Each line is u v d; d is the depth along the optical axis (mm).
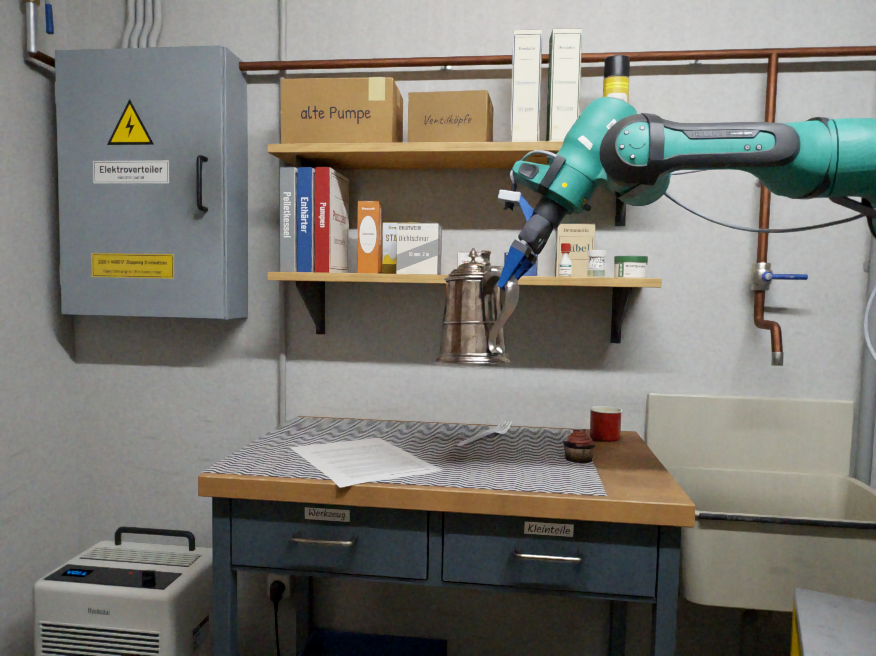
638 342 1629
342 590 1779
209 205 1595
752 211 1572
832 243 1554
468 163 1579
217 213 1594
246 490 1194
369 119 1483
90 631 1446
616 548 1140
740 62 1551
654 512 1102
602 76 1594
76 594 1446
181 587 1466
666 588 1133
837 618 1082
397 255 1541
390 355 1713
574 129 1032
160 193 1609
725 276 1591
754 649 1532
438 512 1181
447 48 1636
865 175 896
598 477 1234
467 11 1623
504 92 1626
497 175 1644
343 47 1670
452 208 1664
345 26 1665
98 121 1616
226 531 1232
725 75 1557
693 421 1607
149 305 1634
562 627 1708
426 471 1249
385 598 1765
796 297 1574
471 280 1126
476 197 1654
